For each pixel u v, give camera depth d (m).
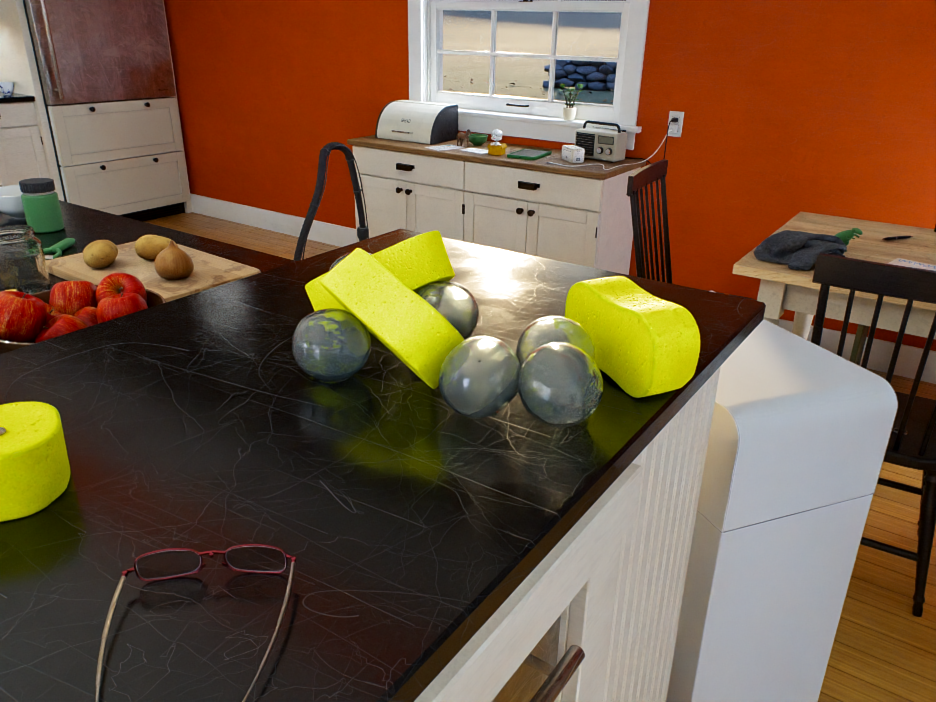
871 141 3.165
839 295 2.241
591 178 3.433
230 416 0.800
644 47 3.552
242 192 5.498
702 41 3.408
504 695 0.797
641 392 0.837
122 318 1.048
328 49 4.625
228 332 1.010
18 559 0.589
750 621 1.494
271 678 0.488
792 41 3.210
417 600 0.554
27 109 4.759
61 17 4.708
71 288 1.217
